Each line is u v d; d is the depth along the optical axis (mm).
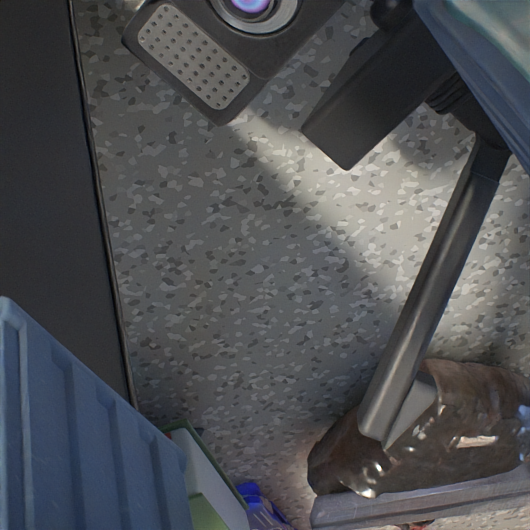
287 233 353
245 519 397
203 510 349
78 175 203
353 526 409
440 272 259
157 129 313
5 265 176
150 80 301
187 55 259
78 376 97
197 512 349
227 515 371
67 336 175
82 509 85
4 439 82
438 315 261
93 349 177
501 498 418
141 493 94
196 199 335
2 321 93
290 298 375
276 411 418
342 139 253
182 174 327
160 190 330
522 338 417
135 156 319
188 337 379
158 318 369
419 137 335
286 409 419
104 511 87
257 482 451
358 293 380
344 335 394
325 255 363
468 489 407
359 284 377
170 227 341
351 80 245
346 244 362
